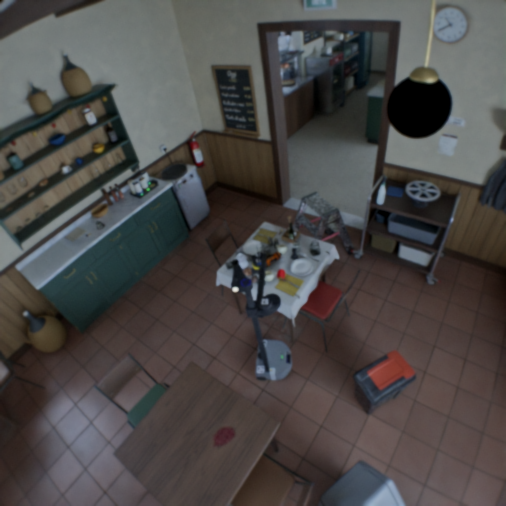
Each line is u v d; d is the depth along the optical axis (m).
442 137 2.761
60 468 2.478
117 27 3.049
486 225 3.031
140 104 3.643
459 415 2.363
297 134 6.351
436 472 2.110
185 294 3.733
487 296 3.095
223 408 2.003
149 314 3.596
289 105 5.847
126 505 2.238
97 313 3.576
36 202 3.034
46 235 3.250
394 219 3.412
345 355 2.910
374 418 2.478
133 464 1.812
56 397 2.984
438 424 2.350
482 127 2.488
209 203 5.028
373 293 3.356
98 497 2.292
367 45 7.353
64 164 3.145
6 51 2.304
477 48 2.120
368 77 7.866
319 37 6.328
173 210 4.037
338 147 5.734
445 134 2.726
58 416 2.835
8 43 2.286
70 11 2.349
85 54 2.902
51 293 3.010
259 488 1.875
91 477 2.412
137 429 1.969
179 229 4.245
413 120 1.131
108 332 3.490
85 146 3.267
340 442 2.392
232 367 2.991
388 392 2.198
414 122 1.134
